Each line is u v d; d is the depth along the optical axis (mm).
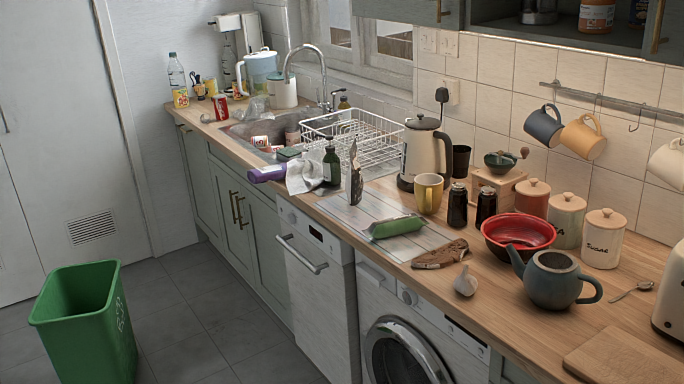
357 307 1869
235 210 2630
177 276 3108
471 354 1381
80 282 2358
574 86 1529
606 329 1135
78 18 2671
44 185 2840
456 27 1432
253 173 1903
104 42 2754
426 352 1507
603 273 1339
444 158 1807
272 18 2974
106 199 3042
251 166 2134
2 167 2703
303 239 1976
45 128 2753
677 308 1075
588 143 1430
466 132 1952
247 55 2810
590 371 1034
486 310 1245
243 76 3136
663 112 1294
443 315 1430
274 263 2374
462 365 1428
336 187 1886
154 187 3171
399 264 1439
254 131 2629
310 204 1788
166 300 2906
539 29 1301
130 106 2947
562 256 1242
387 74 2388
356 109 2522
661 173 1278
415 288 1384
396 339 1591
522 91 1689
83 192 2961
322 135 1876
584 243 1371
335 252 1773
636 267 1351
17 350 2609
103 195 3026
